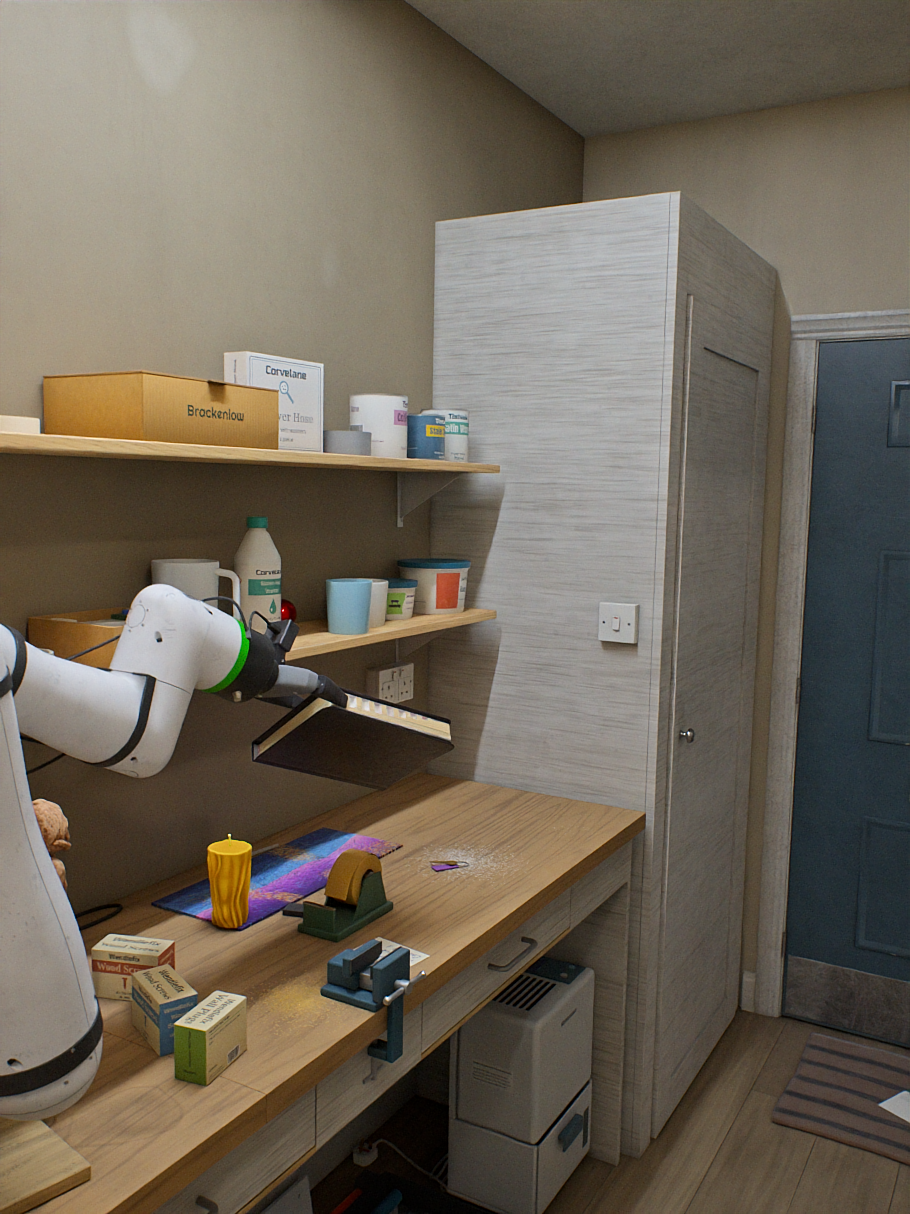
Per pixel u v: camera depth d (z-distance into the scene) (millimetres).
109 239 1680
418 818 2269
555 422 2407
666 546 2309
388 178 2335
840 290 2891
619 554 2358
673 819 2461
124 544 1753
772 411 3011
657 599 2323
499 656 2533
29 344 1566
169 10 1753
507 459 2476
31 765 1624
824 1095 2731
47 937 887
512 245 2421
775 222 2961
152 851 1860
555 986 2320
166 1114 1185
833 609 2975
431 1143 2511
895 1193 2364
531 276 2405
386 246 2347
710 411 2505
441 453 2258
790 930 3117
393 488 2443
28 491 1583
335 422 2232
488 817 2286
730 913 3009
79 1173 1061
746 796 3109
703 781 2685
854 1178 2414
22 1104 899
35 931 878
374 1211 2173
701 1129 2588
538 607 2470
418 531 2552
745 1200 2331
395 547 2469
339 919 1696
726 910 2986
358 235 2254
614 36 2500
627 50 2578
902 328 2814
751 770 3133
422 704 2628
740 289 2664
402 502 2466
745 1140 2548
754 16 2381
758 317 2833
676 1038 2644
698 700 2594
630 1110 2466
